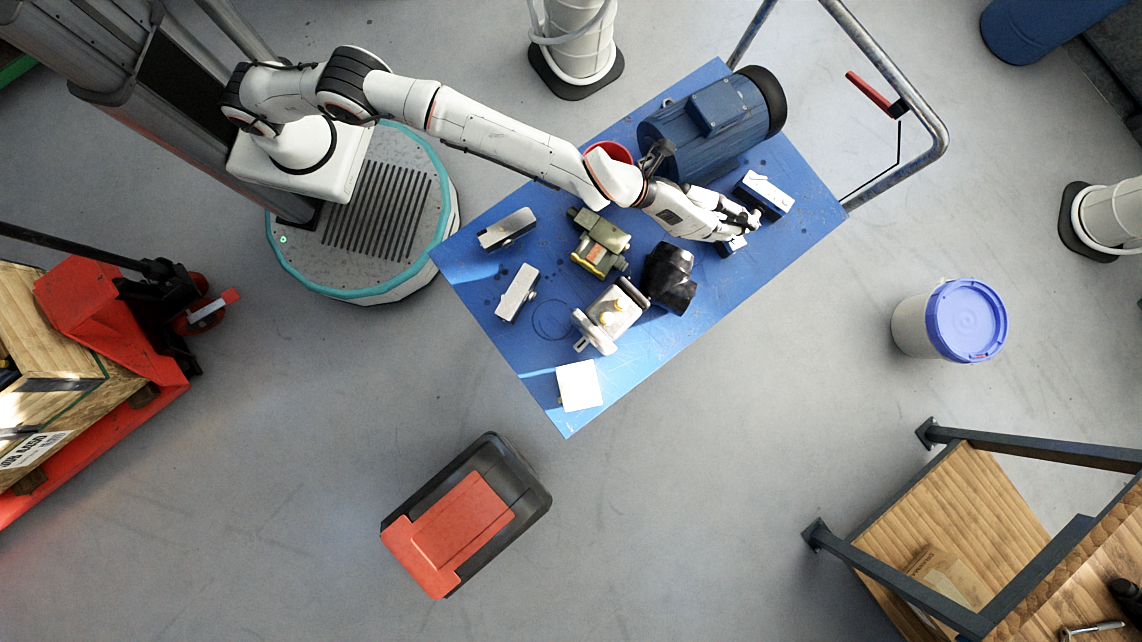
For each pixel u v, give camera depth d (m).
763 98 0.928
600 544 1.730
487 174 1.851
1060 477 1.829
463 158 1.853
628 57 1.927
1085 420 1.859
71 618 1.615
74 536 1.645
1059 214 1.946
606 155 0.782
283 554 1.676
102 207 1.773
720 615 1.721
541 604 1.699
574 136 1.881
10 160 1.776
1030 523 1.585
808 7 1.992
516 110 1.883
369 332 1.771
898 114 0.897
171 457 1.692
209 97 0.991
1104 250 1.857
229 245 1.781
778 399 1.811
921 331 1.658
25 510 1.531
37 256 1.742
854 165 1.923
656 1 1.961
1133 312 1.919
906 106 0.886
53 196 1.769
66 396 1.278
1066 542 1.106
